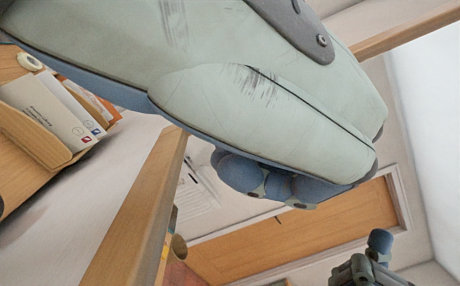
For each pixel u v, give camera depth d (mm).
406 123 203
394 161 171
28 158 542
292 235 153
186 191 260
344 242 134
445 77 240
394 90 261
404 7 680
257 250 155
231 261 156
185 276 160
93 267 190
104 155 630
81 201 403
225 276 148
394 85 271
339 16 1114
